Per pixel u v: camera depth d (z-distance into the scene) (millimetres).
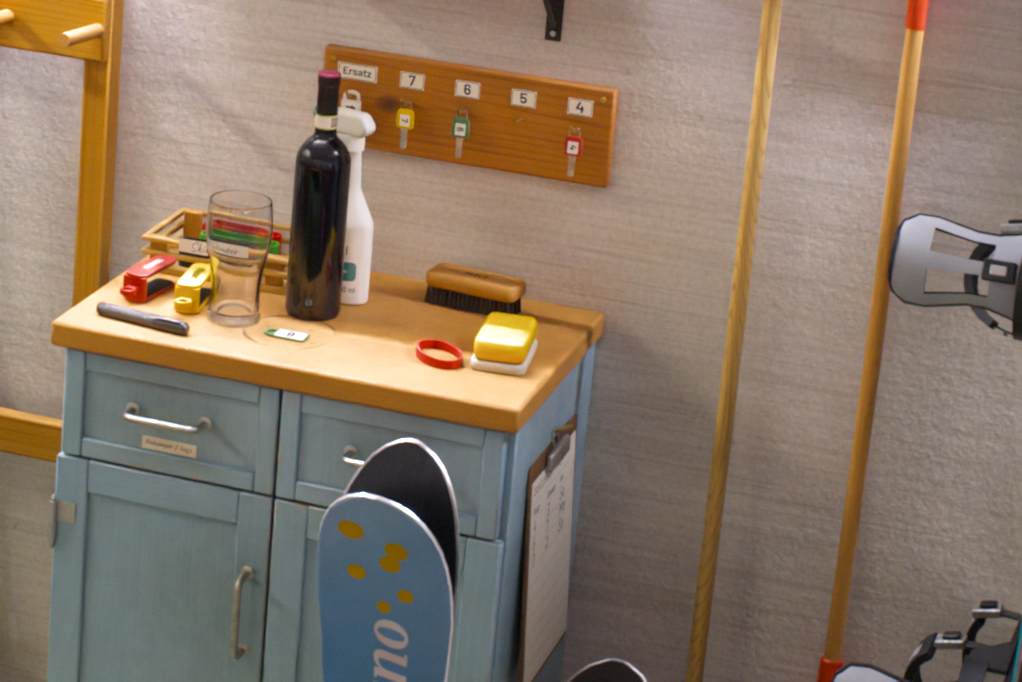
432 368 3754
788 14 3840
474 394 3676
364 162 4083
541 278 4038
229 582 3848
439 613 2159
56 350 4310
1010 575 3918
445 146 4019
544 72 3967
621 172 3965
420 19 4007
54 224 4263
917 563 3957
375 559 2149
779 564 4022
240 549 3824
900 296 3541
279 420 3771
